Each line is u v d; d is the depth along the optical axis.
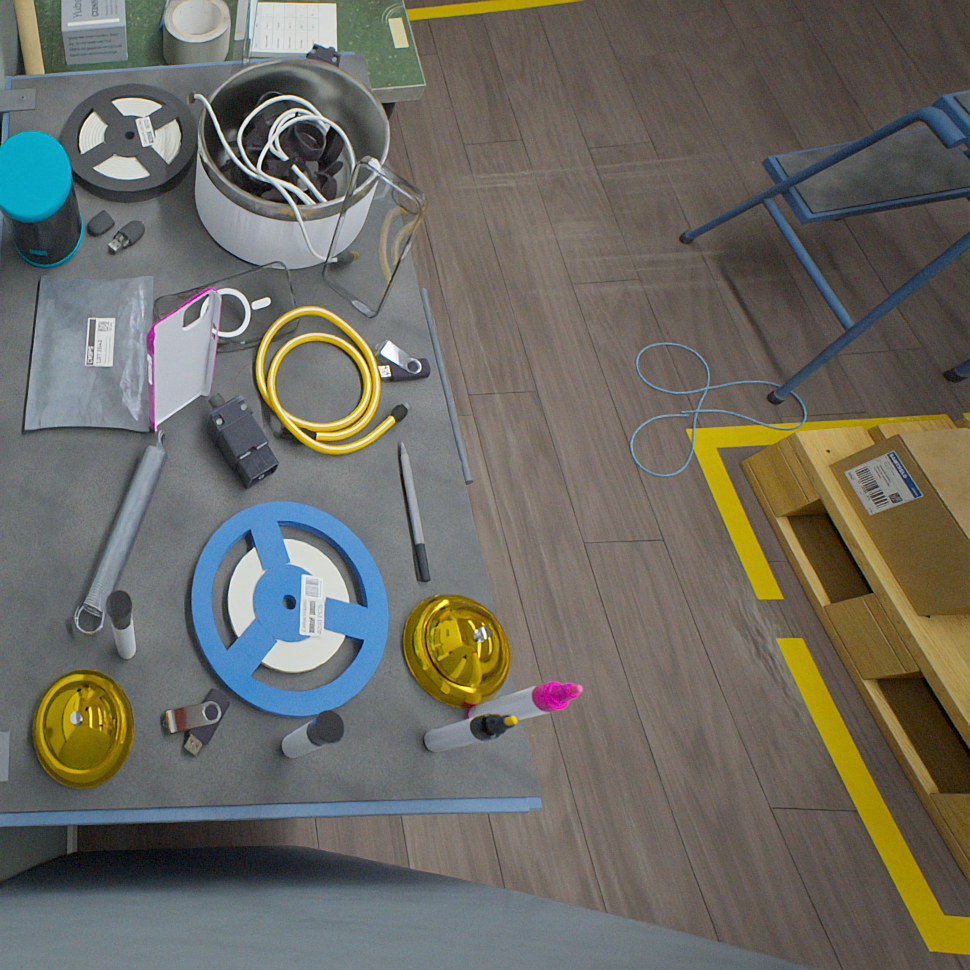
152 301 0.721
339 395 0.674
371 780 0.538
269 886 0.582
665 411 1.698
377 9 1.036
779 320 1.779
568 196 1.979
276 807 0.537
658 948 0.318
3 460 0.666
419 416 0.661
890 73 2.068
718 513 1.591
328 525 0.610
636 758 1.400
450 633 0.538
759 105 2.061
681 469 1.631
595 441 1.677
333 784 0.538
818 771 1.381
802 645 1.471
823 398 1.688
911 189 1.611
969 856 1.302
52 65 1.028
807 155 1.670
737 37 2.173
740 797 1.368
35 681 0.582
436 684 0.548
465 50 2.239
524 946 0.315
